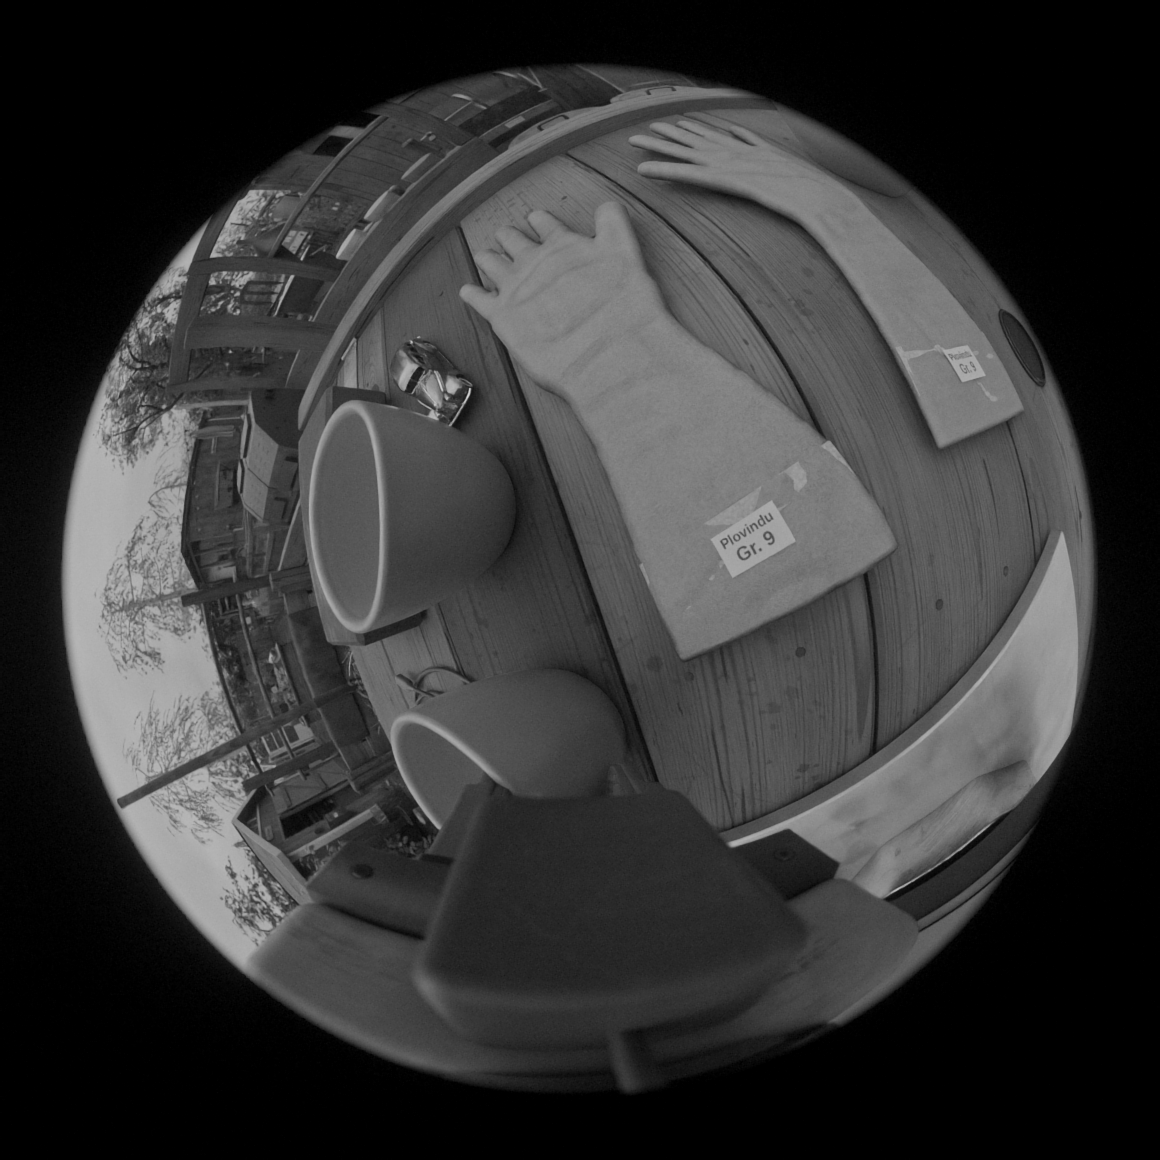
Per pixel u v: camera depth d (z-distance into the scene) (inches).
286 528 98.88
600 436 5.84
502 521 6.95
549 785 4.12
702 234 3.99
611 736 6.00
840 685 4.79
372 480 7.27
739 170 2.08
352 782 38.29
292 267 9.68
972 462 2.48
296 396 32.30
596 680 7.57
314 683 39.92
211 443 151.85
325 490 6.27
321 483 6.09
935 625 3.55
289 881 61.41
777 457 4.18
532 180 5.07
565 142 3.52
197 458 138.09
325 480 6.14
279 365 28.67
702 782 6.62
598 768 5.05
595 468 6.58
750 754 5.93
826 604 4.80
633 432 5.51
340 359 12.00
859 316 3.06
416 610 5.87
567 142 3.53
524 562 7.96
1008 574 2.18
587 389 5.57
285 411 30.75
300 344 10.46
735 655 5.84
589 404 5.70
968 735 2.48
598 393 5.51
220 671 32.30
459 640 9.85
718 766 6.36
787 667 5.33
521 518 7.77
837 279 2.95
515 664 8.79
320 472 5.89
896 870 2.37
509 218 5.97
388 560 4.34
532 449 7.28
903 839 2.97
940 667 3.48
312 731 279.14
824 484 3.79
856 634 4.54
